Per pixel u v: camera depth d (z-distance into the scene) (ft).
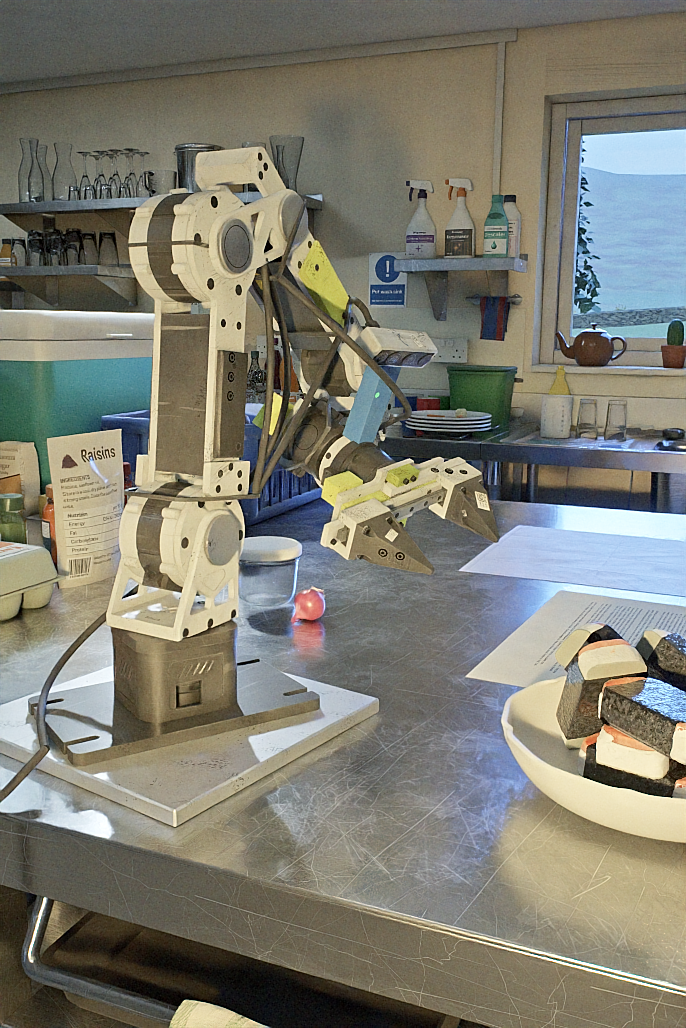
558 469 11.203
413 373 11.679
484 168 10.958
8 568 3.483
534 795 2.250
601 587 4.081
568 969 1.673
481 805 2.200
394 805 2.195
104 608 3.694
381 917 1.803
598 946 1.701
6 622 3.507
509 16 10.141
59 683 2.917
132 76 12.431
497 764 2.409
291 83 11.675
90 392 5.844
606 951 1.688
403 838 2.054
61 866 2.097
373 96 11.313
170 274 2.398
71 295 13.422
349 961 1.847
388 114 11.280
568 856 1.991
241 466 2.552
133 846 2.012
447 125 11.038
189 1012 1.946
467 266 10.556
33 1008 2.516
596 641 2.463
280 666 3.086
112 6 9.972
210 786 2.184
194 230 2.328
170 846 2.011
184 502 2.440
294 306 2.873
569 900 1.837
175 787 2.177
